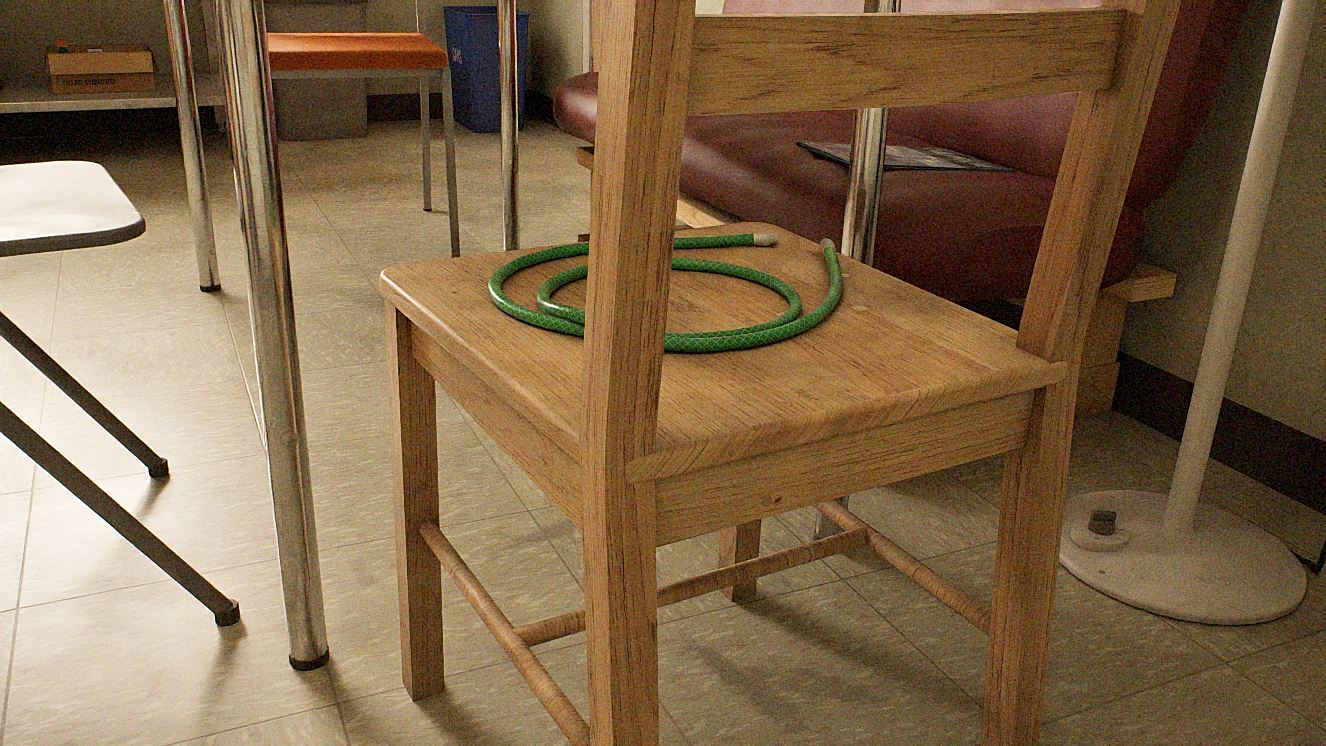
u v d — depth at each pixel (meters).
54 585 1.311
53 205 1.158
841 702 1.155
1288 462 1.601
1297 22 1.181
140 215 1.134
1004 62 0.666
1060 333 0.815
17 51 3.672
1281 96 1.209
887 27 0.613
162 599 1.291
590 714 0.735
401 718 1.113
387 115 4.241
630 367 0.629
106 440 1.667
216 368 1.938
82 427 1.706
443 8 4.111
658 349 0.633
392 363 1.006
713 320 0.885
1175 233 1.730
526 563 1.385
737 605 1.314
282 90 3.753
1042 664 0.917
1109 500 1.535
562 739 1.092
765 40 0.586
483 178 3.381
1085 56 0.710
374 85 4.186
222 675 1.167
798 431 0.716
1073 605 1.334
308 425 1.736
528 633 0.907
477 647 1.224
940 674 1.203
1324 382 1.538
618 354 0.621
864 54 0.613
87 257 2.518
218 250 2.599
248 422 1.740
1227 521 1.488
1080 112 0.763
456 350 0.838
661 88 0.559
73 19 3.706
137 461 1.608
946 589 0.984
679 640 1.247
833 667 1.209
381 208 3.007
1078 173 0.773
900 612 1.310
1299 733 1.131
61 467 1.100
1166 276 1.697
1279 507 1.578
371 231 2.790
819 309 0.885
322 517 1.475
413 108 4.272
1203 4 1.464
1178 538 1.408
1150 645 1.263
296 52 2.325
